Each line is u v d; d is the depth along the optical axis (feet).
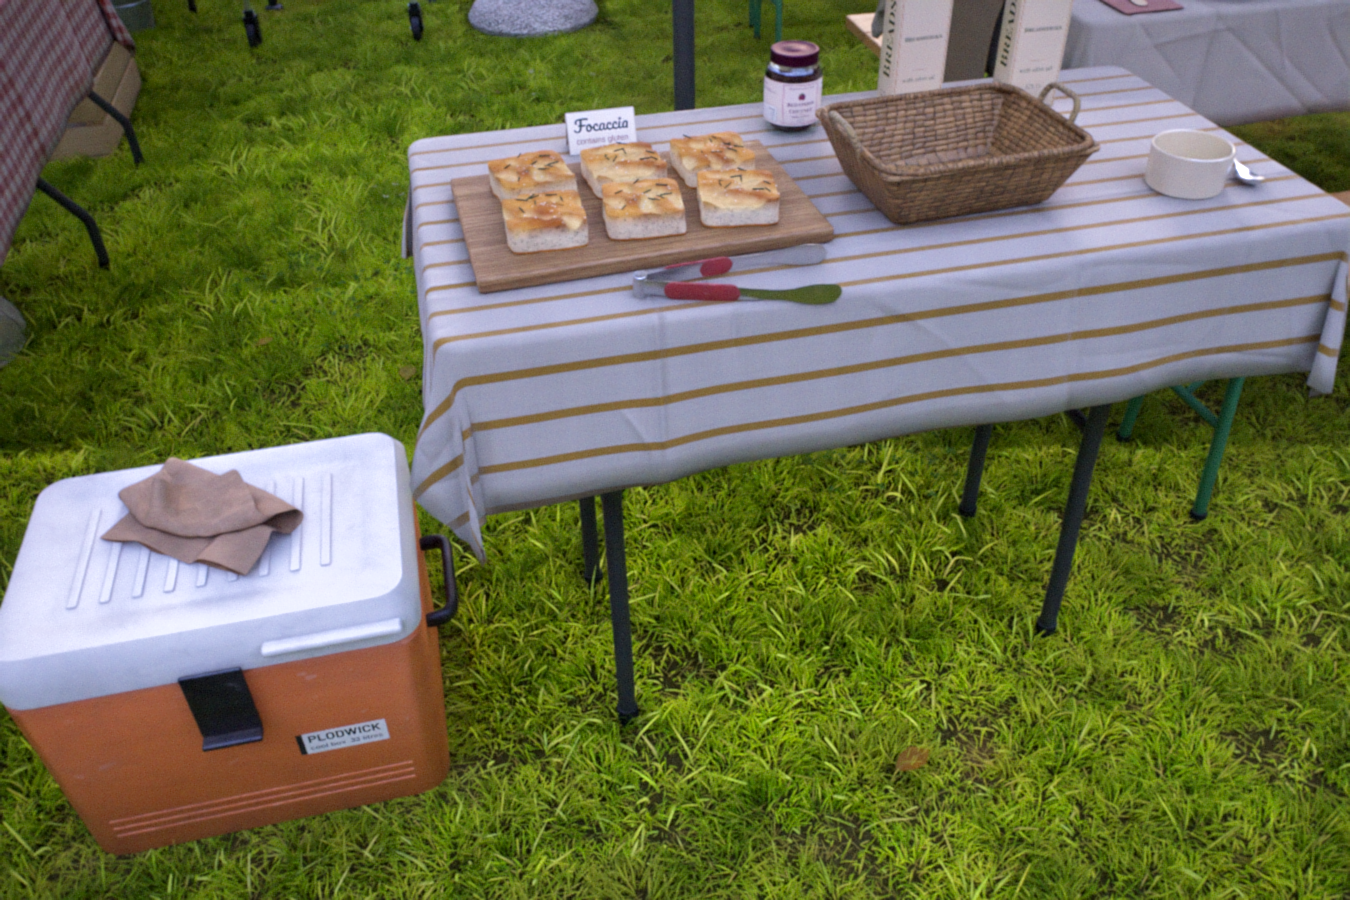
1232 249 3.913
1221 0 5.793
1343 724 5.154
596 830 4.837
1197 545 6.159
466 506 3.753
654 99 11.440
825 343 3.731
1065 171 3.964
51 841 4.768
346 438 5.038
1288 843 4.730
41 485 6.756
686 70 6.421
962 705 5.332
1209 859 4.631
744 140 4.631
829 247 3.879
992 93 4.380
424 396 3.934
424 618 4.648
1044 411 4.071
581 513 5.655
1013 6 4.613
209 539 4.519
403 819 4.849
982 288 3.758
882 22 7.840
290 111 11.469
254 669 4.288
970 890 4.587
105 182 10.114
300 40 13.219
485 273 3.652
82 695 4.147
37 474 6.762
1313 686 5.332
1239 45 5.799
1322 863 4.654
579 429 3.675
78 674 4.082
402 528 4.576
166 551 4.446
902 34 4.525
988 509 6.421
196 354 7.875
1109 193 4.175
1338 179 9.737
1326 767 4.990
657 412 3.687
